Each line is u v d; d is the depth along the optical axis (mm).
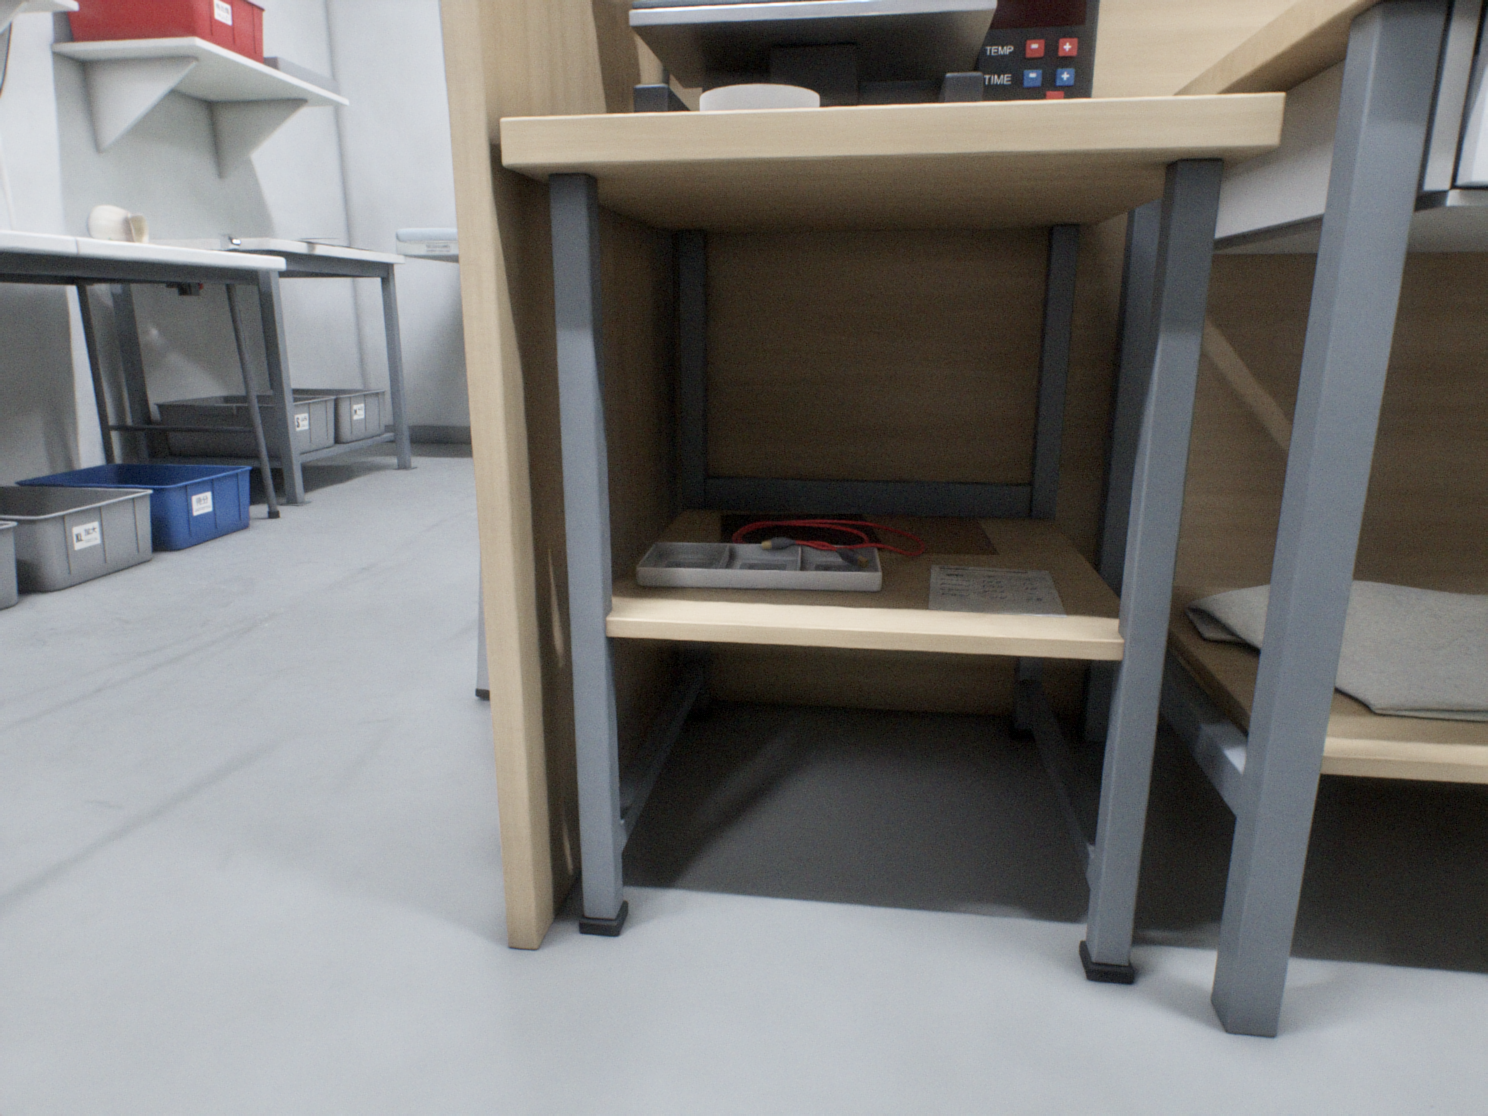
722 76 956
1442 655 963
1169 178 693
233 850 1050
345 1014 802
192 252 2318
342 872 1008
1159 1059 753
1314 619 687
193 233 3301
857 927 916
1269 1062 749
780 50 846
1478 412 1206
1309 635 691
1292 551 686
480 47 692
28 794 1174
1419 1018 796
